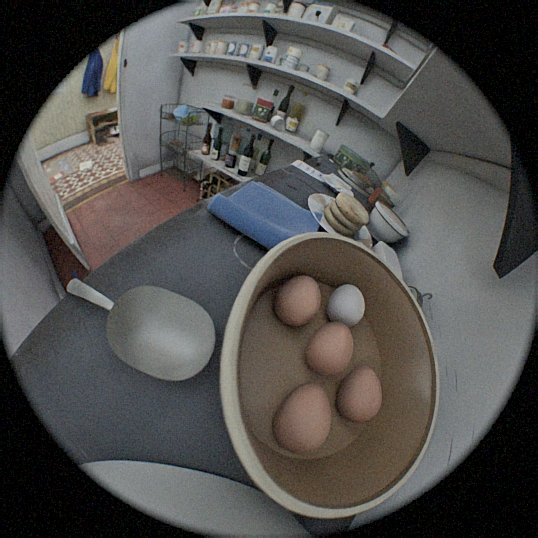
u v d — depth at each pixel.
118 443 0.055
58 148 0.998
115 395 0.076
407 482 0.050
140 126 0.957
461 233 0.184
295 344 0.147
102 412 0.063
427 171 0.383
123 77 0.515
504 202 0.098
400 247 0.369
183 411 0.091
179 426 0.083
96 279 0.114
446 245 0.213
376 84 0.504
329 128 0.810
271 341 0.142
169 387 0.098
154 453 0.062
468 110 0.080
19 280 0.221
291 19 0.300
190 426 0.086
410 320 0.147
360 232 0.327
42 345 0.059
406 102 0.216
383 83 0.481
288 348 0.143
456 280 0.164
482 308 0.105
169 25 0.374
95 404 0.063
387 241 0.355
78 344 0.080
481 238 0.138
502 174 0.091
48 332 0.067
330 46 0.440
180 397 0.097
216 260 0.179
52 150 0.924
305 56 0.545
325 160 0.691
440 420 0.079
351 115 0.696
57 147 0.974
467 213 0.180
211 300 0.152
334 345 0.117
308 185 0.400
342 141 0.826
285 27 0.385
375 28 0.256
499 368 0.052
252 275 0.090
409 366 0.130
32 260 0.373
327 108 0.730
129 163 1.121
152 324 0.116
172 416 0.086
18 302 0.179
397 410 0.105
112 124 1.561
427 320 0.185
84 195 0.972
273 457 0.069
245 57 0.558
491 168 0.115
